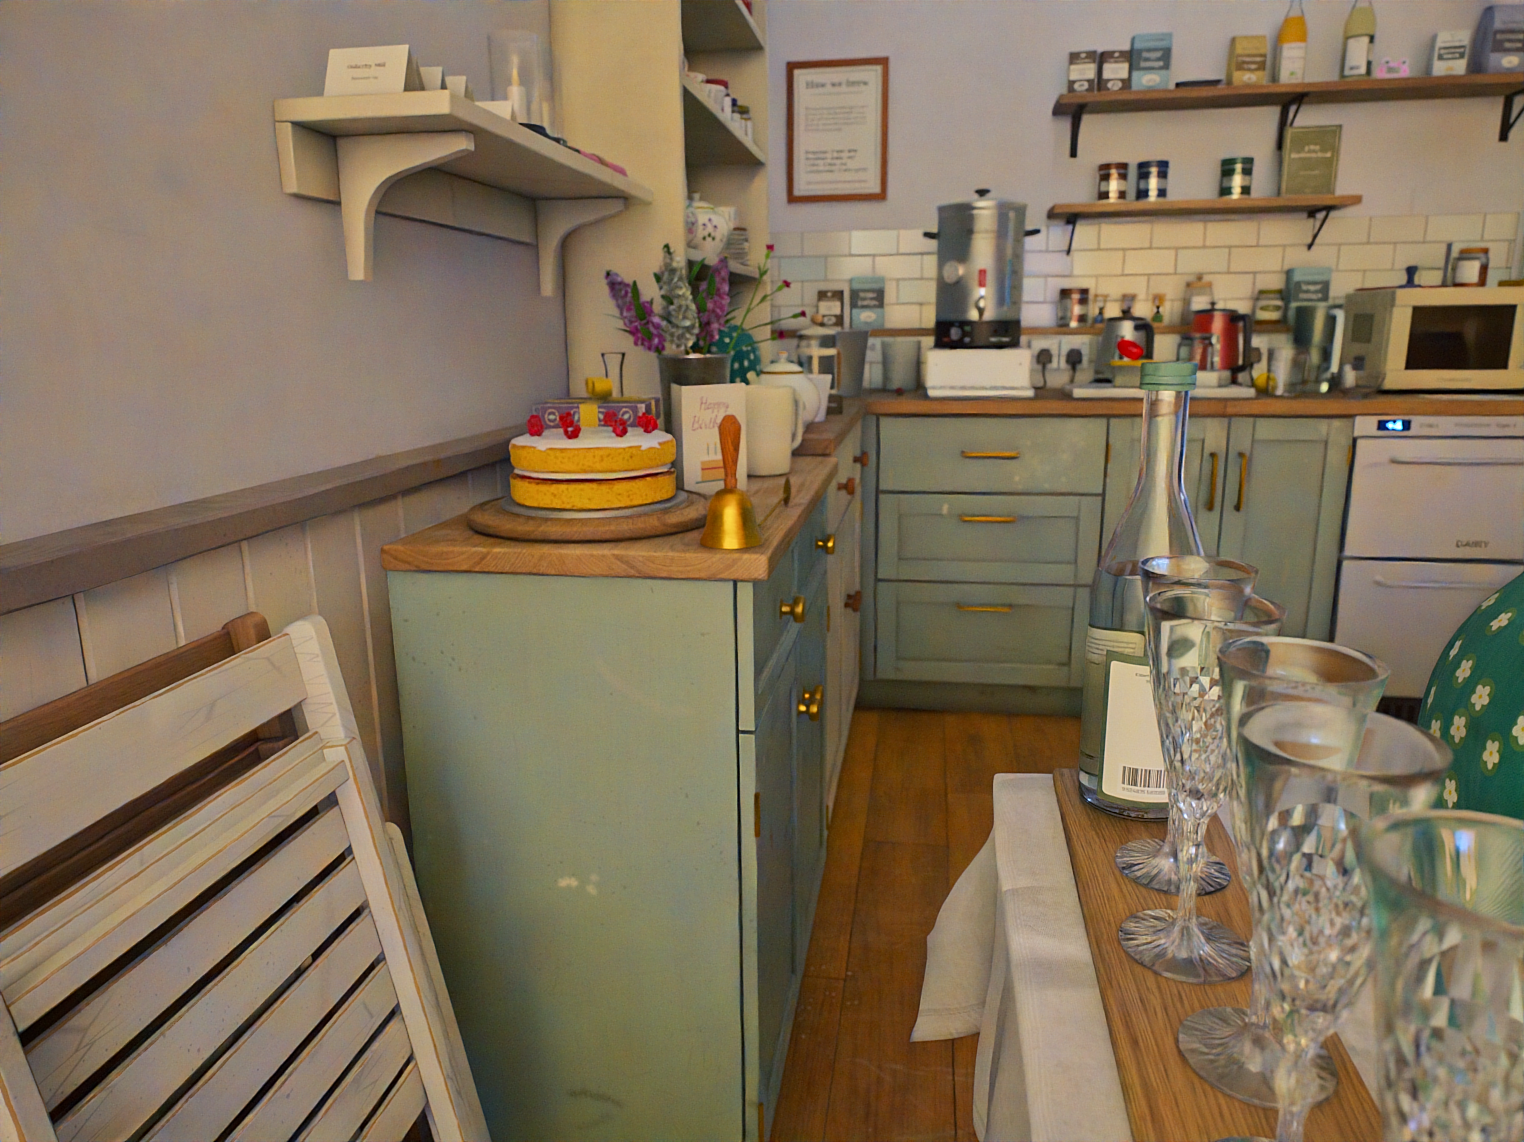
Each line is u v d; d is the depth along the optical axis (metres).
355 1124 0.870
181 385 0.915
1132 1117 0.436
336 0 1.133
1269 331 3.063
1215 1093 0.445
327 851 0.892
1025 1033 0.508
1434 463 2.525
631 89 1.750
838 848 2.207
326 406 1.135
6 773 0.628
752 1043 1.171
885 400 2.757
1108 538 2.761
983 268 2.808
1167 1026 0.487
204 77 0.933
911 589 2.882
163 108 0.885
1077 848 0.655
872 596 2.904
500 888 1.178
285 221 1.055
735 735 1.087
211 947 0.749
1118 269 3.194
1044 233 3.206
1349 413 2.573
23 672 0.710
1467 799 0.523
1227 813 0.726
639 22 1.724
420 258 1.334
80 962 0.621
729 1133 1.201
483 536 1.135
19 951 0.611
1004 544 2.818
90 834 0.738
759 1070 1.179
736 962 1.148
